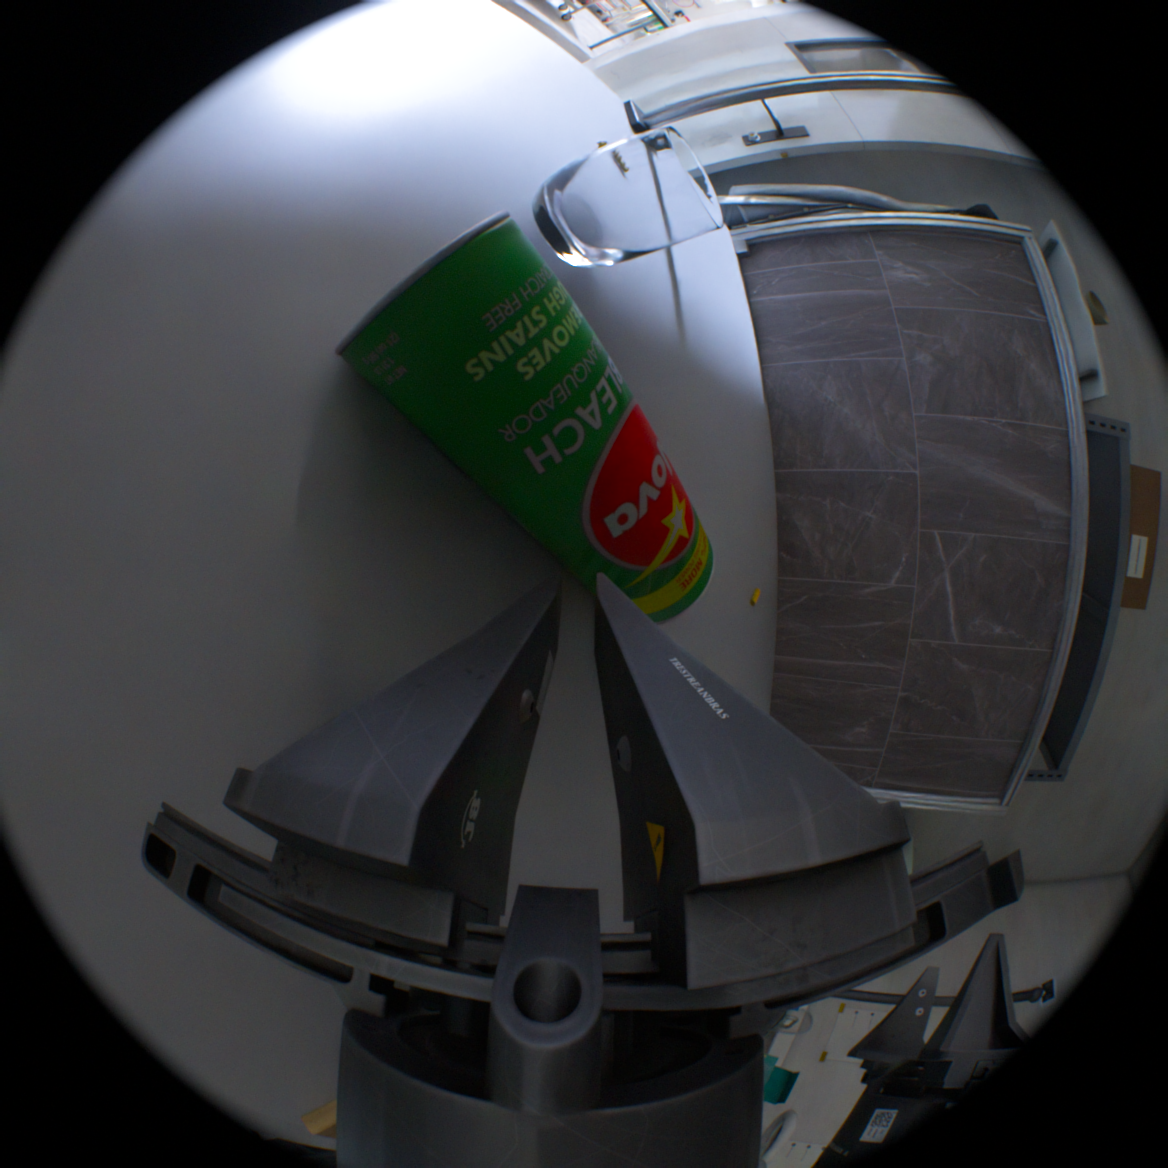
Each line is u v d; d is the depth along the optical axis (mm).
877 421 540
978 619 495
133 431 52
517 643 65
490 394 95
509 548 175
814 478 645
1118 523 284
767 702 771
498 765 58
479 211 131
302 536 102
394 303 70
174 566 69
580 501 129
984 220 210
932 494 511
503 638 67
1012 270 235
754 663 607
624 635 69
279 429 91
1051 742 516
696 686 55
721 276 450
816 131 414
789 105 397
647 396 268
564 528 140
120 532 54
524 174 145
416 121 84
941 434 469
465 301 75
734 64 367
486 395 94
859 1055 83
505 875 70
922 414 481
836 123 363
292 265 77
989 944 67
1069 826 495
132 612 59
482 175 125
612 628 72
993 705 488
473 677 55
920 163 359
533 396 99
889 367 491
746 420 510
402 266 110
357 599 120
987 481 433
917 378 465
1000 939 64
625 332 240
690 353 336
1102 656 337
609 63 543
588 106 176
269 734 94
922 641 579
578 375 102
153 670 64
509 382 93
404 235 106
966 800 527
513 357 89
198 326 59
